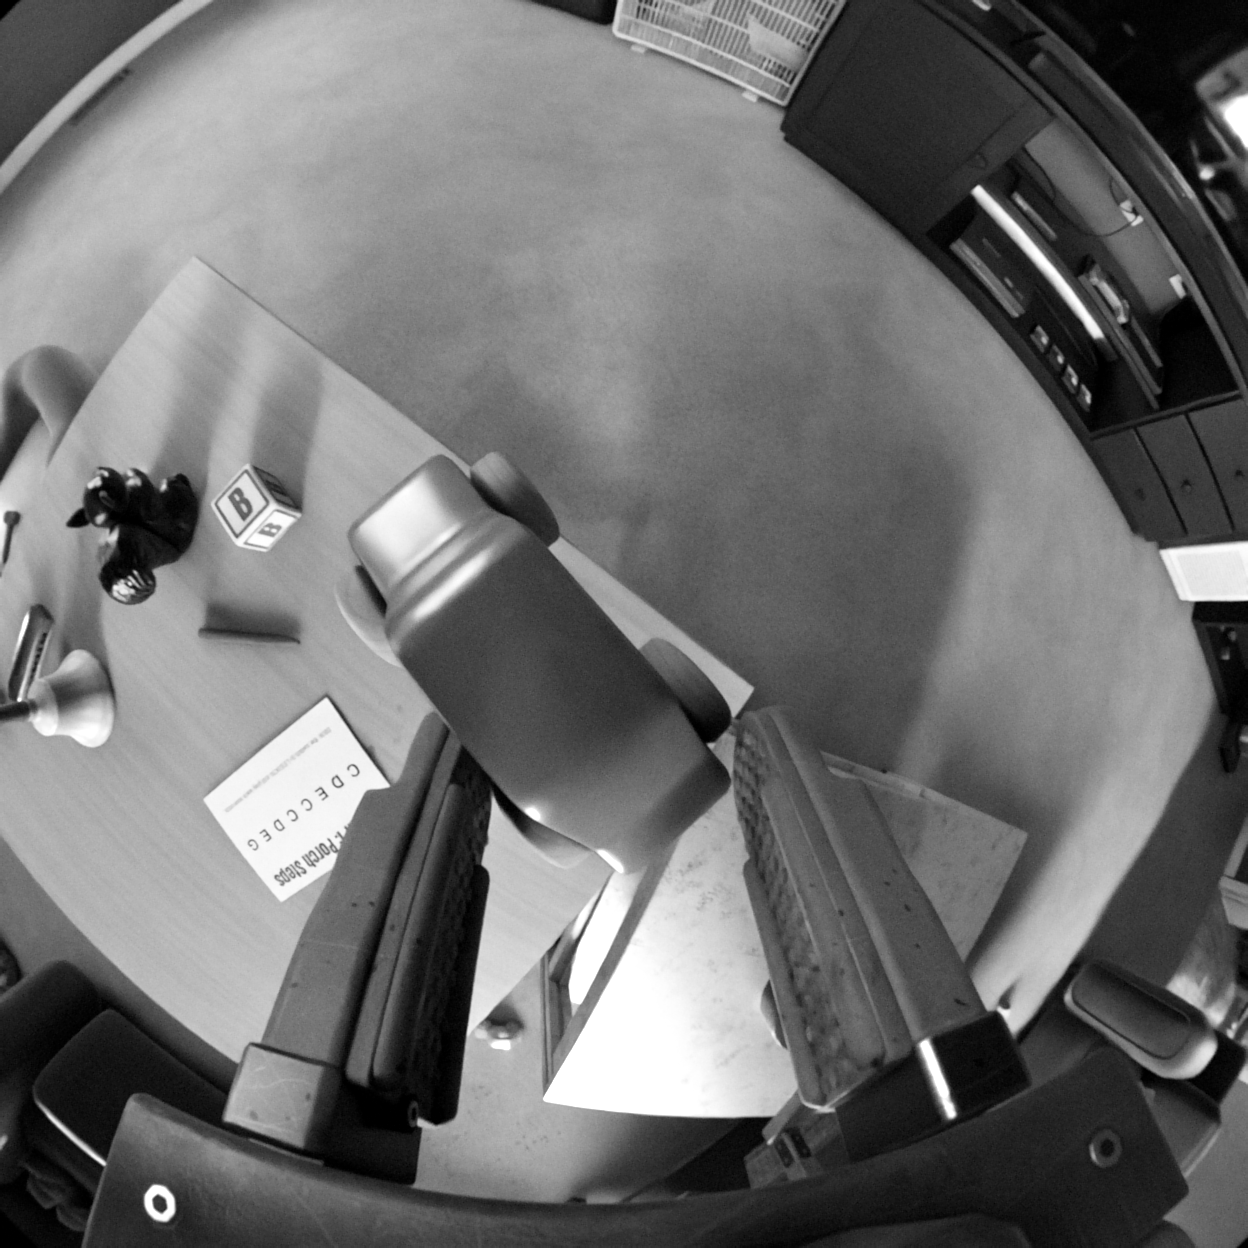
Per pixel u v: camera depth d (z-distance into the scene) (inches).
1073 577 41.40
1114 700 43.48
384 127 28.91
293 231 28.15
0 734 9.19
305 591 11.89
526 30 30.58
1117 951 47.87
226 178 26.23
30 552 9.64
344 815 12.04
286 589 11.79
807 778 3.06
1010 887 40.81
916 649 37.40
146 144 23.18
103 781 10.41
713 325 34.16
